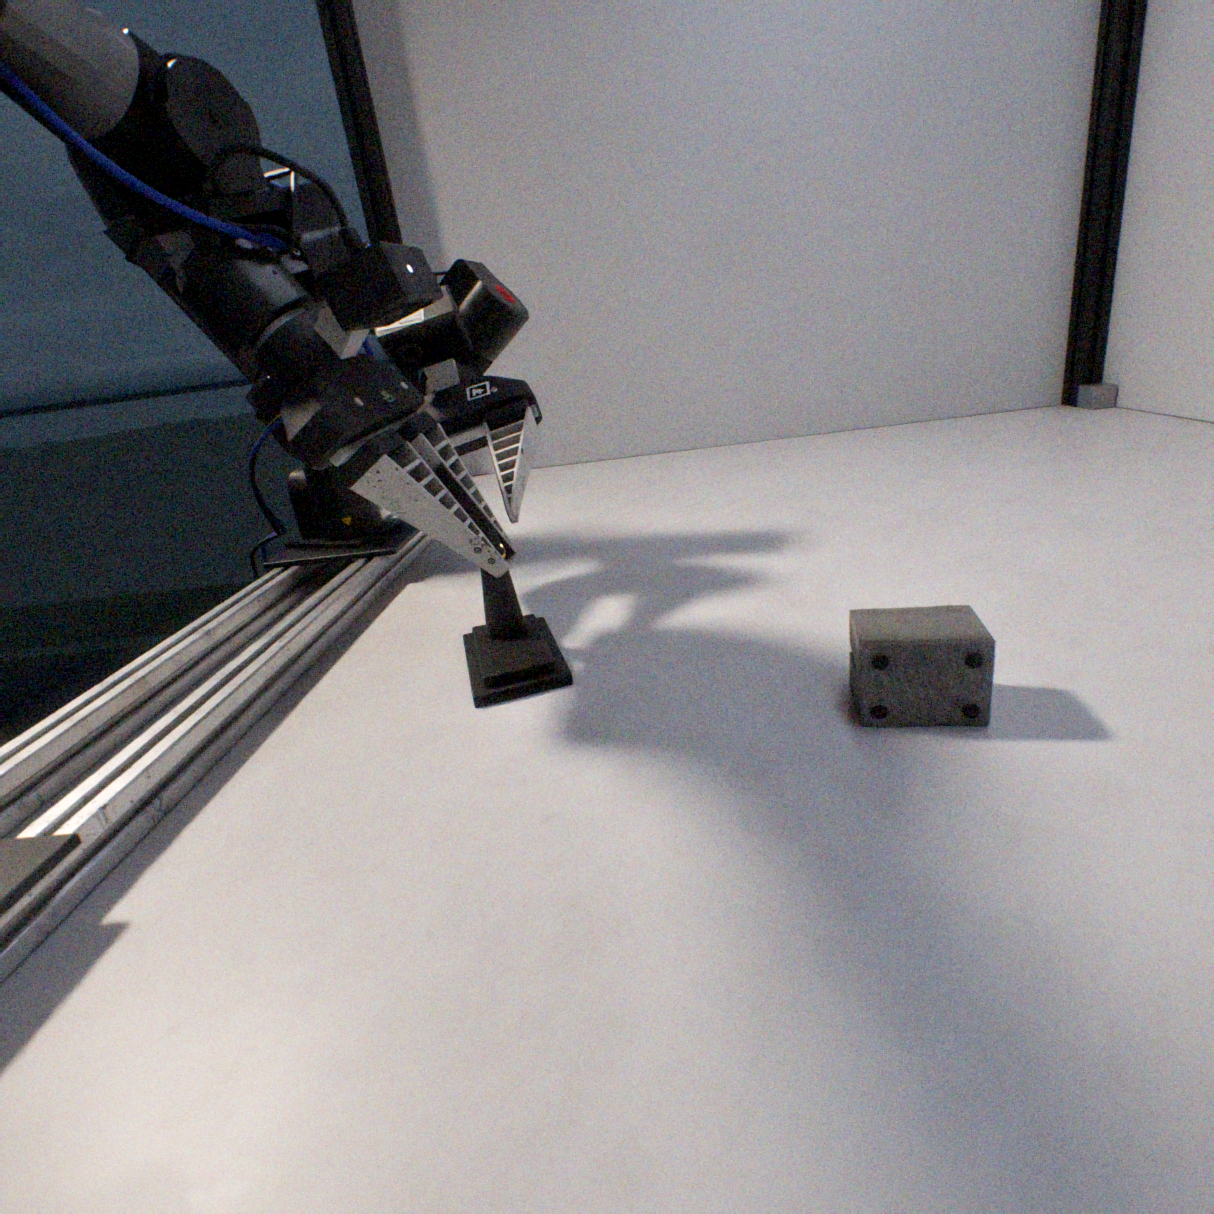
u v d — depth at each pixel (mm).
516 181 1049
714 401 1157
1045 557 533
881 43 974
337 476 683
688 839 291
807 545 631
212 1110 208
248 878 303
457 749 380
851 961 228
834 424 1164
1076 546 546
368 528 712
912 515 676
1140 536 549
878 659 335
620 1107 194
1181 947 218
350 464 396
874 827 284
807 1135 181
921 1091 188
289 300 397
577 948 246
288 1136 198
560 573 645
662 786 327
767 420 1165
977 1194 165
